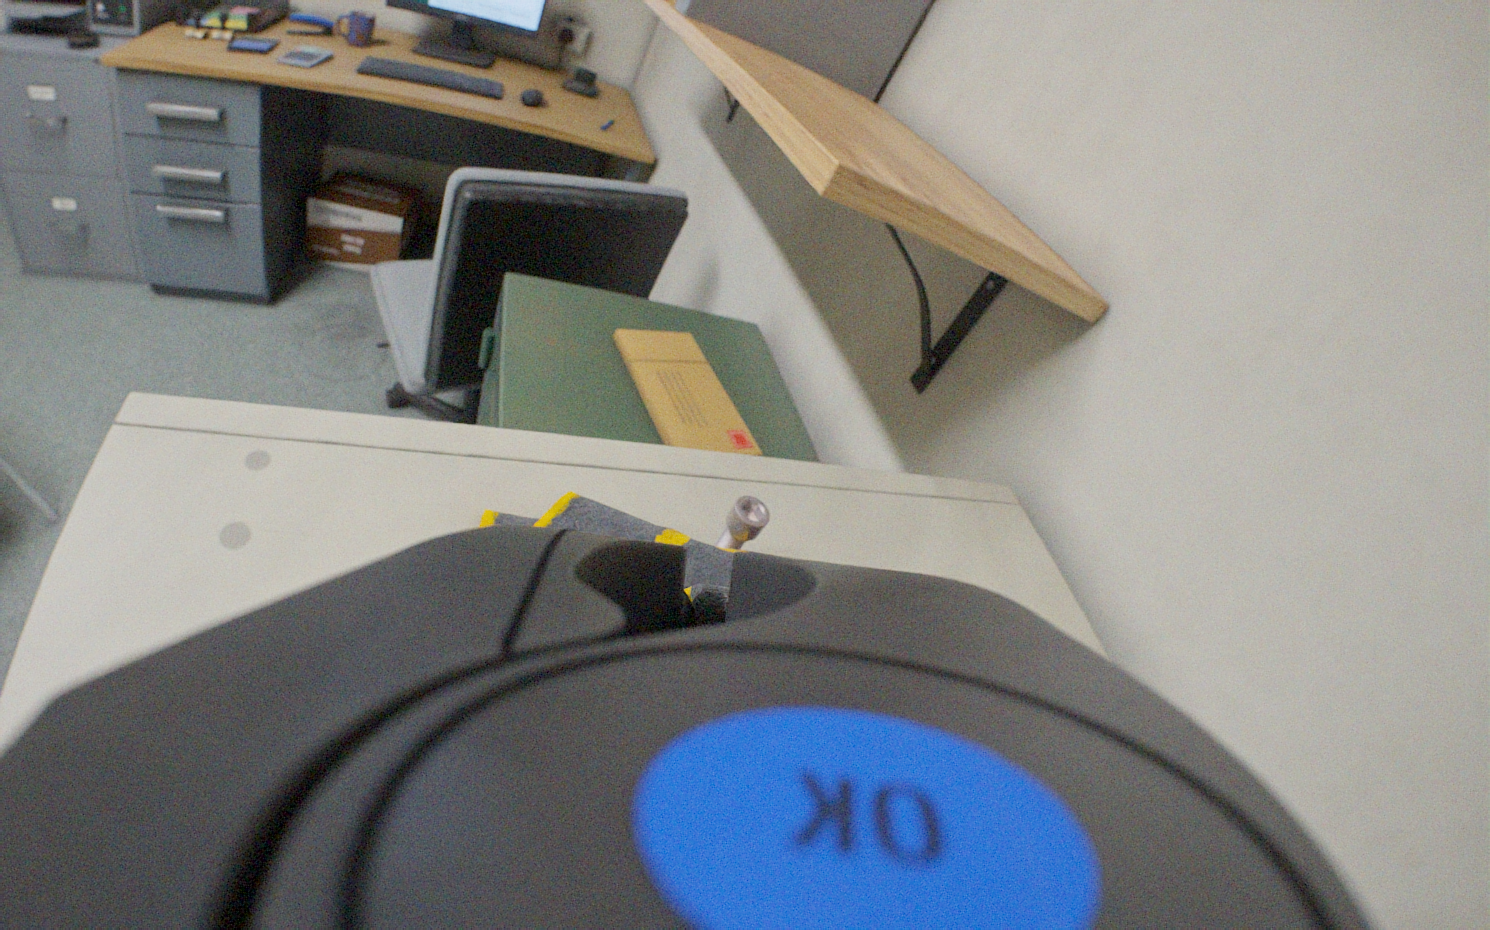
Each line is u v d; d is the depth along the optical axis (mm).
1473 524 201
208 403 222
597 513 256
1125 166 416
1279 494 311
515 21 1488
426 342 923
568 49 1783
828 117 399
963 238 347
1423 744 208
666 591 89
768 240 958
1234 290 341
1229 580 337
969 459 565
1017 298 521
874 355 705
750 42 616
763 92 370
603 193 873
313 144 1584
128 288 1277
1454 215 204
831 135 342
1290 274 303
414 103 1210
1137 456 410
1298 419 301
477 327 925
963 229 341
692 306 1224
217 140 1089
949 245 349
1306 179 286
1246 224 329
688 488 328
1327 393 284
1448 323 214
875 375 701
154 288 1327
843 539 355
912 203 319
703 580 252
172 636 160
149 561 170
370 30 1301
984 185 558
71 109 892
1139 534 403
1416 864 194
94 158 1006
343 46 1278
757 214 1001
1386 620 241
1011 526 455
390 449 259
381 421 265
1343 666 260
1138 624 396
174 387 1189
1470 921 159
